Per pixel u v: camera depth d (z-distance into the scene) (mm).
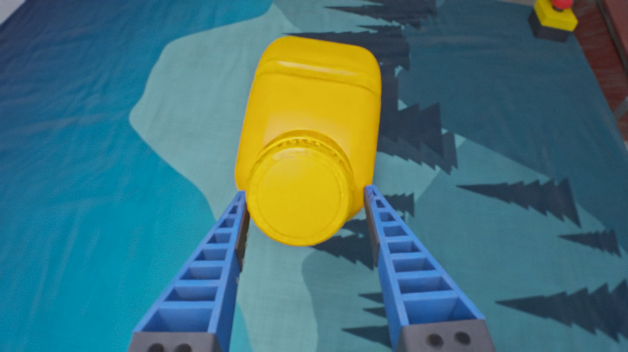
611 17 1083
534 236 443
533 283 408
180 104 566
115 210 458
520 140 533
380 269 134
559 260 424
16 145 518
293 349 369
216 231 141
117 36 672
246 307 393
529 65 637
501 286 407
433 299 109
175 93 580
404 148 521
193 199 469
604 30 1137
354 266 421
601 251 429
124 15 714
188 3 735
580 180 492
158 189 477
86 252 424
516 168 503
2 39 680
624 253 427
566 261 423
